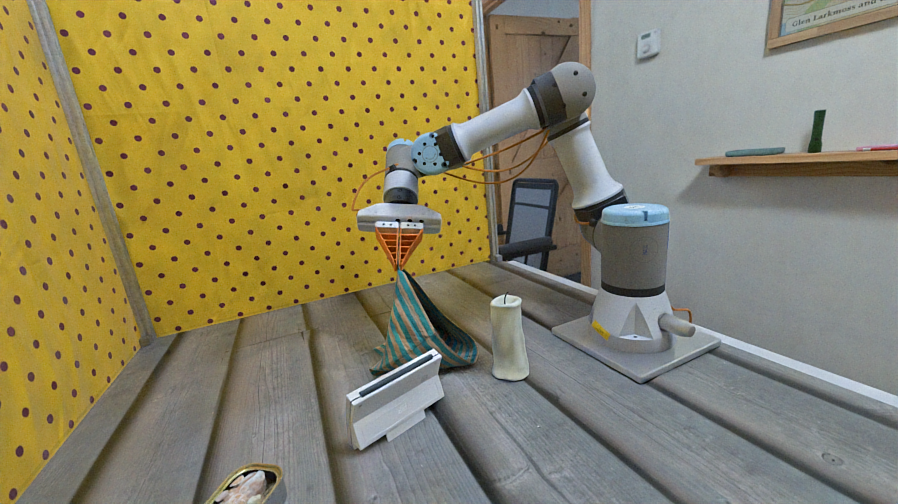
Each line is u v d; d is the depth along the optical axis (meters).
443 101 0.959
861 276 0.967
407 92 0.915
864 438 0.357
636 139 1.495
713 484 0.328
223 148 0.776
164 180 0.744
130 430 0.489
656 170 1.442
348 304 0.869
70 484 0.406
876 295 0.948
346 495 0.358
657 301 0.520
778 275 1.139
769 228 1.137
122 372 0.652
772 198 1.114
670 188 1.405
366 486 0.365
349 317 0.791
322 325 0.765
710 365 0.497
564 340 0.603
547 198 1.702
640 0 1.364
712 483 0.329
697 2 1.193
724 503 0.310
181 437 0.465
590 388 0.477
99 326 0.619
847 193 0.961
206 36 0.727
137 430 0.488
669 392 0.454
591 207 0.616
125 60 0.683
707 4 1.168
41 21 0.617
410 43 0.895
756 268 1.191
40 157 0.556
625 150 1.552
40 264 0.507
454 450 0.399
